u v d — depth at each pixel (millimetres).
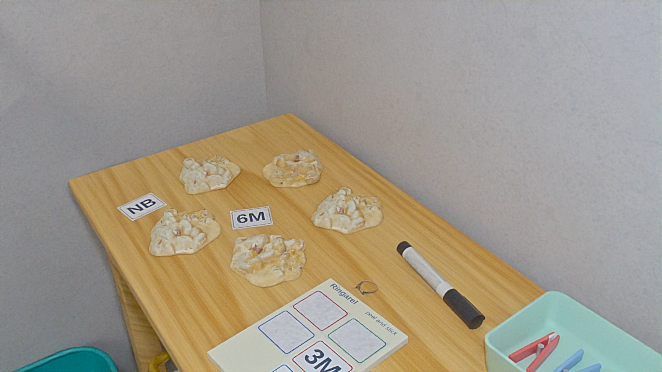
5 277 970
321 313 601
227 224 738
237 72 1041
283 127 943
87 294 1070
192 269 670
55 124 906
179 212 751
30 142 897
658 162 511
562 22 544
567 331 580
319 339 573
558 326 586
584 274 616
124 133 974
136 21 905
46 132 904
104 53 900
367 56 803
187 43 966
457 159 720
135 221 745
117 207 770
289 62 984
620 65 511
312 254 689
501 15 598
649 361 521
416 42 714
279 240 684
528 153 626
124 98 948
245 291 641
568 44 546
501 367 522
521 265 687
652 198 526
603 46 519
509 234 688
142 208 766
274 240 688
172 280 656
